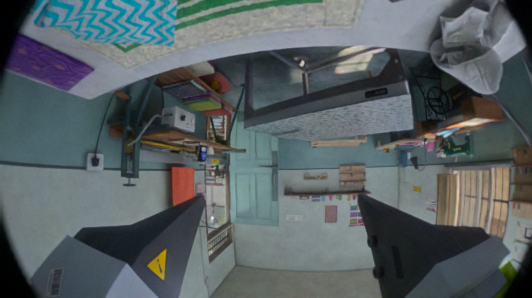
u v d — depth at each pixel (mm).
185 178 1710
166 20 196
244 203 3093
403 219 60
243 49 300
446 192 1388
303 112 831
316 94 790
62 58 189
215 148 1551
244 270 2946
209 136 5039
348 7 186
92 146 874
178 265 63
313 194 2864
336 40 267
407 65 1499
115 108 1058
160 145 1072
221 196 8569
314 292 2215
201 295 1887
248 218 3044
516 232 435
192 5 182
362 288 2116
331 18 212
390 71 563
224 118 3755
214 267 2354
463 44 171
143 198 1315
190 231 79
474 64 149
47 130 545
